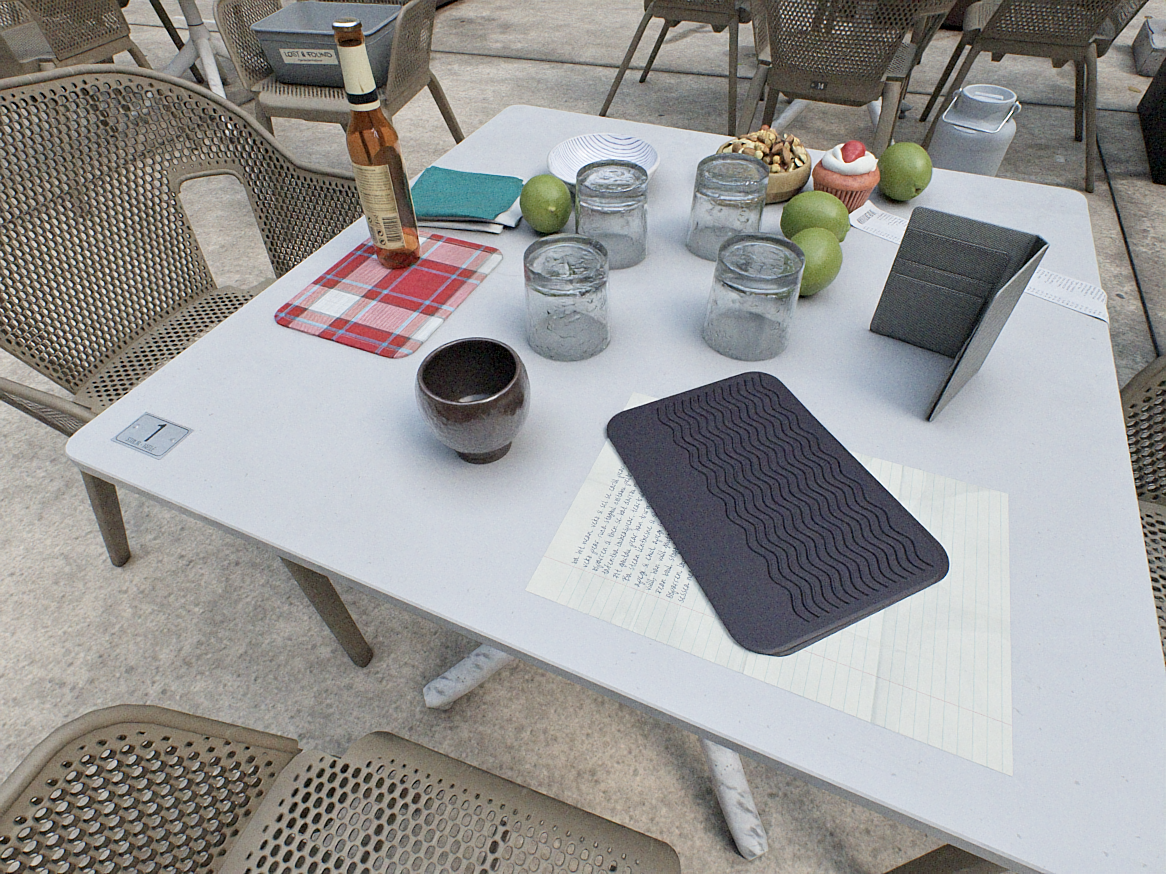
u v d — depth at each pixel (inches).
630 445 20.39
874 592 16.76
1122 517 18.49
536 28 147.20
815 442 20.35
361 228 30.27
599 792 40.08
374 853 22.97
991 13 90.02
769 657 15.84
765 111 95.07
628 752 41.64
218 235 86.81
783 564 17.37
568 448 20.64
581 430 21.17
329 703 44.07
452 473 20.01
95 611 49.06
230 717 43.53
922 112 108.15
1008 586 17.05
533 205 28.01
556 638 16.27
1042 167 96.36
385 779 24.56
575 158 33.23
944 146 79.25
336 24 21.38
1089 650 15.84
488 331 24.81
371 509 19.11
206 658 46.39
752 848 36.18
